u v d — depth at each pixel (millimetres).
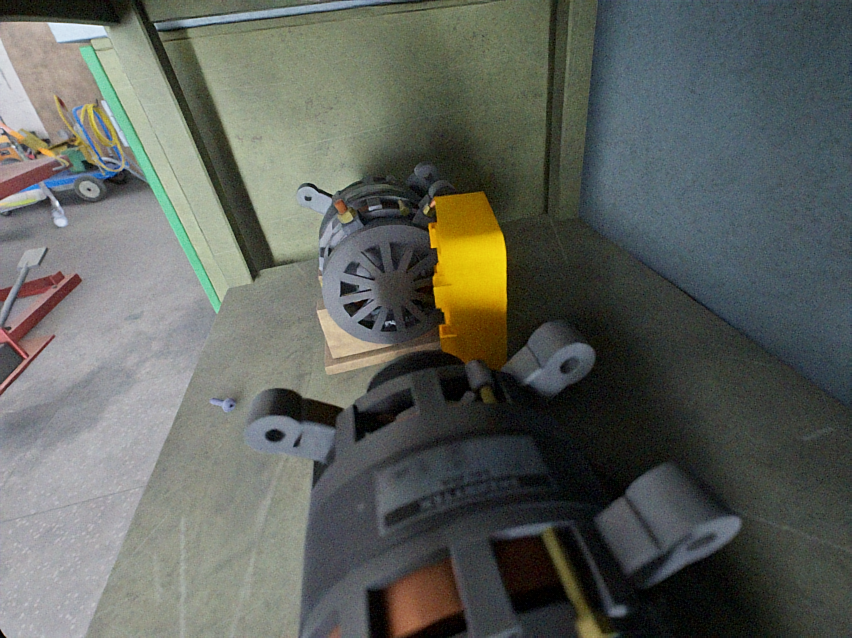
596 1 508
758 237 389
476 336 256
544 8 581
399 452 140
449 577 113
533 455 139
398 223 321
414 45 570
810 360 365
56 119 3227
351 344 418
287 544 280
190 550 284
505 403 161
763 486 279
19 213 2978
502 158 691
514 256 589
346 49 554
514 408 160
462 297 238
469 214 254
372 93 591
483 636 95
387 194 371
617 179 585
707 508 110
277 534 287
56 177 3001
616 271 527
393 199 371
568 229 645
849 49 287
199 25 503
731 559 245
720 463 296
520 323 458
